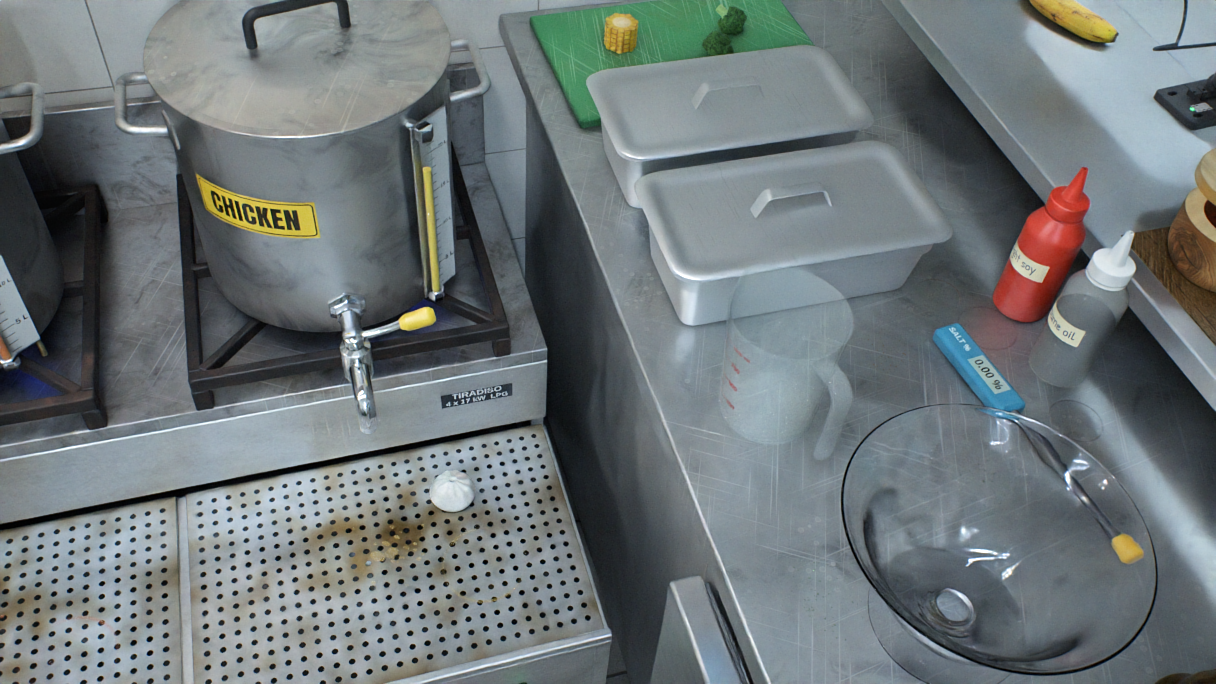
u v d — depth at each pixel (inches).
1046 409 47.08
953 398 47.16
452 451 62.87
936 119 60.34
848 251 47.00
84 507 64.98
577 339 66.67
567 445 75.75
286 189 49.65
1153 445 46.14
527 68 61.26
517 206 76.17
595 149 56.92
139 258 62.79
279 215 50.77
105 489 58.08
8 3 56.80
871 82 62.31
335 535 58.84
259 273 53.98
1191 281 47.34
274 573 57.17
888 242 47.52
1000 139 54.80
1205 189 46.95
